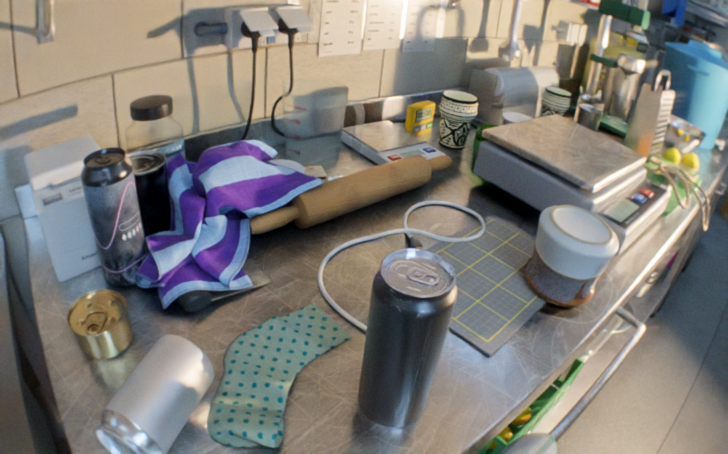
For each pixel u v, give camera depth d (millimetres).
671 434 1396
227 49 770
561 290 575
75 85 610
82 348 427
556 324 563
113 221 476
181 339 397
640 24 1132
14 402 377
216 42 748
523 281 627
